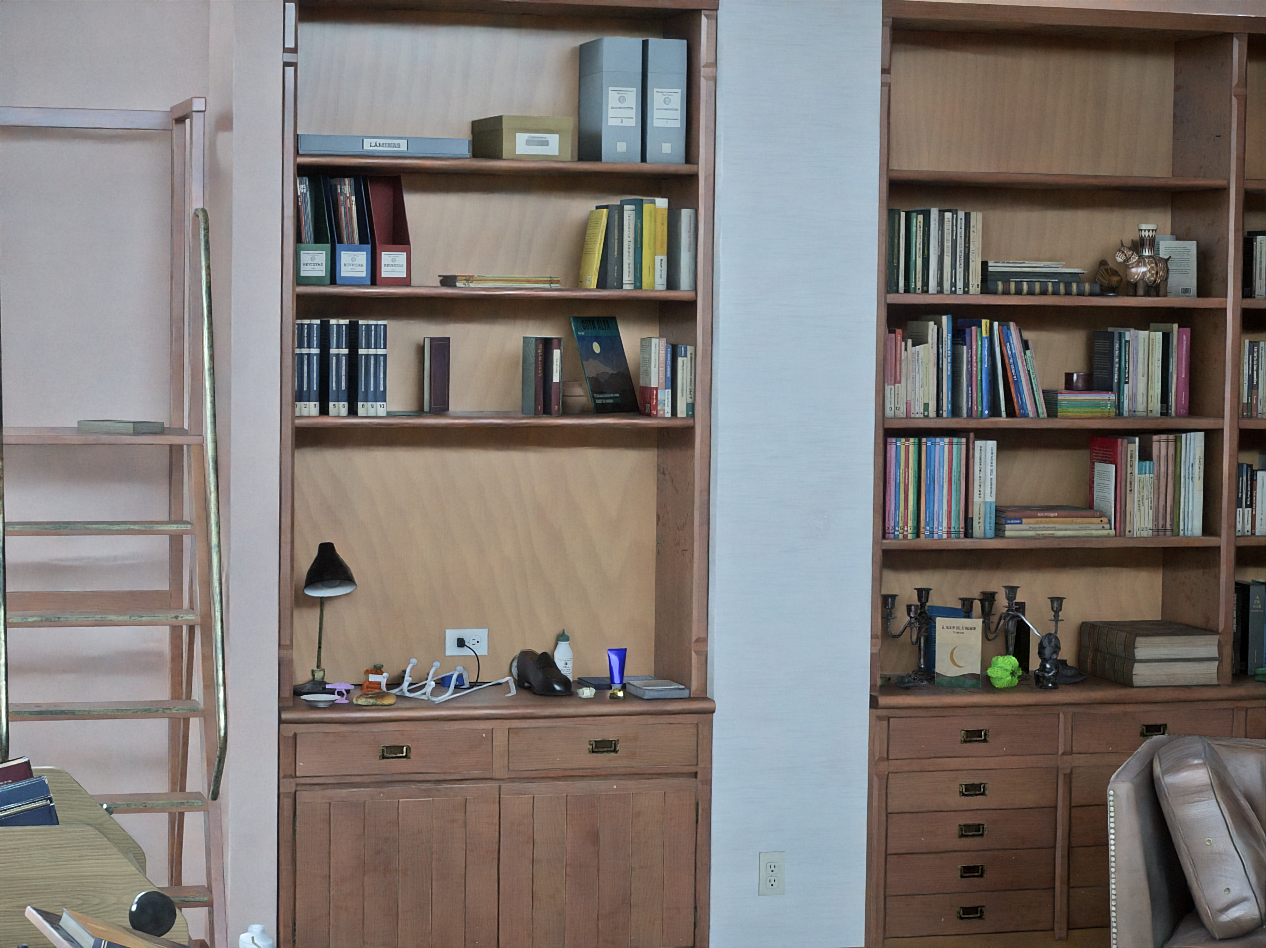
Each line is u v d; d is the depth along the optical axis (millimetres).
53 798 5746
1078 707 8259
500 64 8166
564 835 7888
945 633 8288
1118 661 8419
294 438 7691
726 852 8010
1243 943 6891
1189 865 6909
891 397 8145
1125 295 8703
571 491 8293
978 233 8184
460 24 8130
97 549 7962
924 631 8366
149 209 7944
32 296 7876
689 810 7976
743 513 7964
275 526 7631
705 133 7926
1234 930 6879
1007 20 8129
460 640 8198
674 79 7998
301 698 7717
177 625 7842
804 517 8010
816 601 8034
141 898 4754
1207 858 6891
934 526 8202
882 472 8123
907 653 8589
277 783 7677
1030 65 8580
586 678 8249
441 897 7809
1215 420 8385
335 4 7939
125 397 7958
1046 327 8642
